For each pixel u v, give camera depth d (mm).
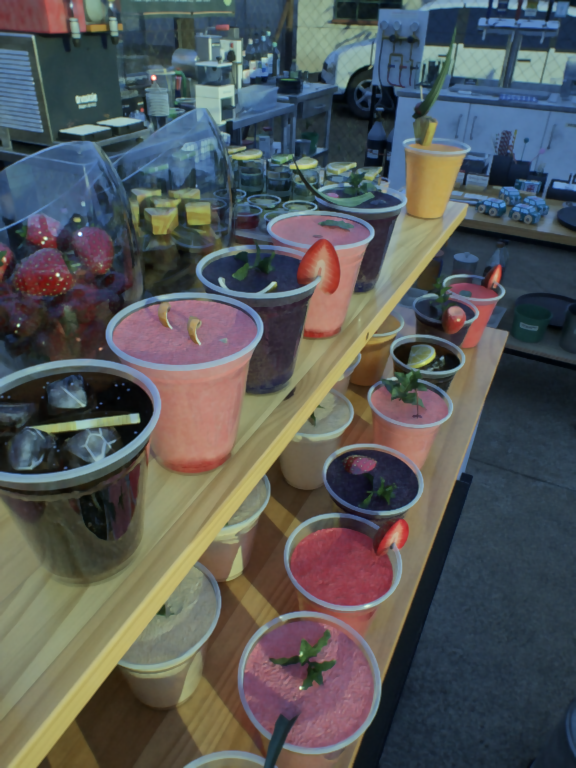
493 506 1915
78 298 420
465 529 1828
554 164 3591
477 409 786
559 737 1043
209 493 364
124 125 2308
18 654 272
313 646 388
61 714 256
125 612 292
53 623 286
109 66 2321
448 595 1623
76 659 271
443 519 751
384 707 549
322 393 479
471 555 1743
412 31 4002
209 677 468
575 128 3447
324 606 417
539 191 2341
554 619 1570
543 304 2513
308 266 406
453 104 3680
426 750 1286
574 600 1622
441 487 658
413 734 1313
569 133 3474
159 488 366
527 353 2207
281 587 541
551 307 2490
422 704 1369
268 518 612
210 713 444
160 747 423
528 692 1401
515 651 1489
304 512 620
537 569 1707
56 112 2154
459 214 857
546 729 1331
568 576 1689
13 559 317
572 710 1029
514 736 1316
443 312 783
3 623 285
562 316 2421
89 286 429
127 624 288
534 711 1364
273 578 549
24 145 2335
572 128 3454
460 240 4041
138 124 2353
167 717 441
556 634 1532
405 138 3916
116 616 290
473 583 1659
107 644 278
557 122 3474
